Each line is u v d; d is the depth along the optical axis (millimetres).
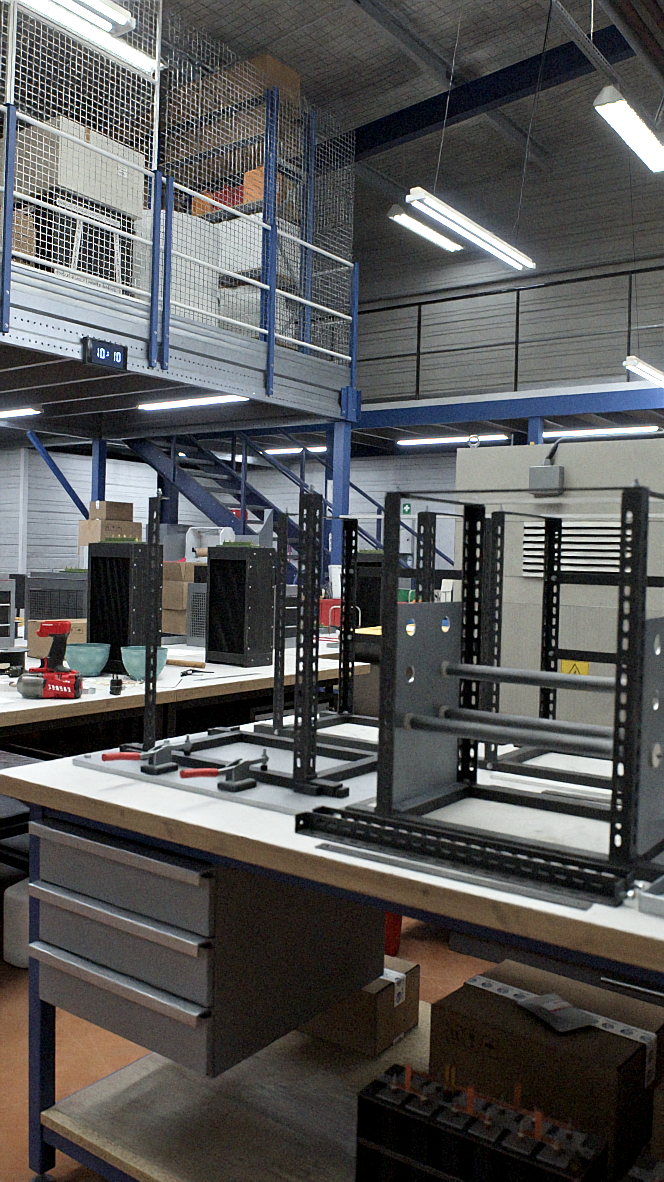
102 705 2828
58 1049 2429
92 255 7129
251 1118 1865
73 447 13520
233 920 1630
